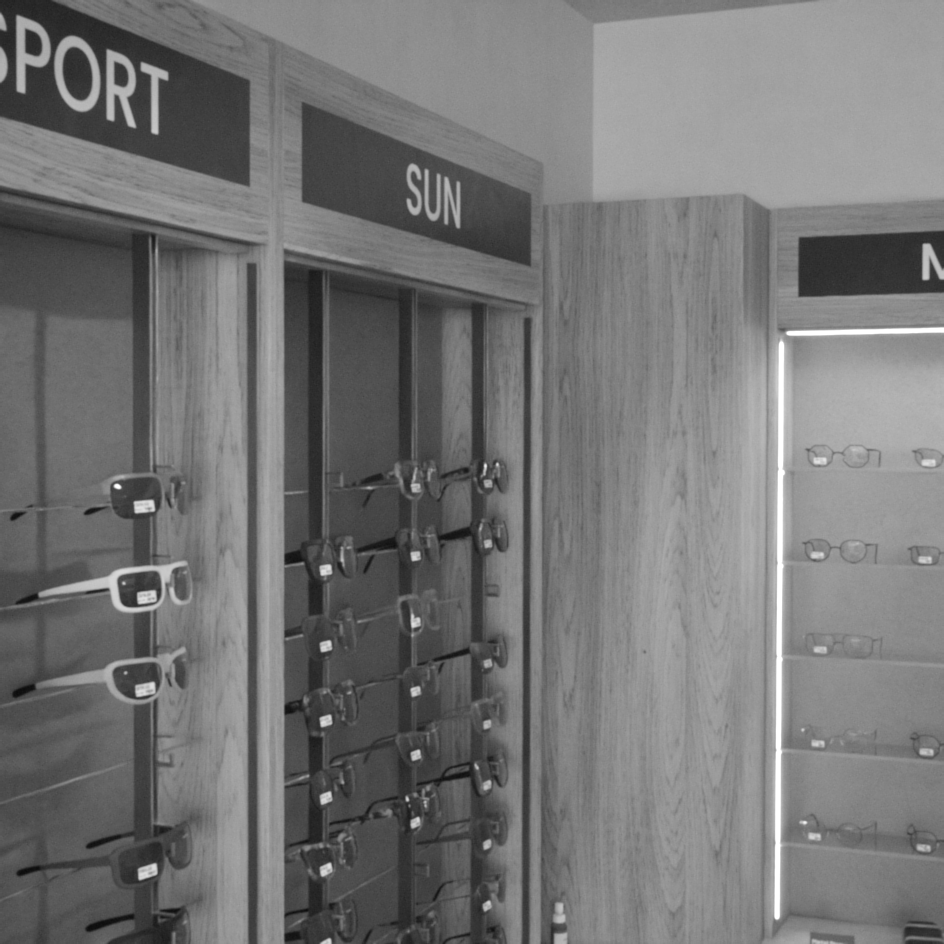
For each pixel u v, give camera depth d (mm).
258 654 1844
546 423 3158
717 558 3031
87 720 1817
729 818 3034
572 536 3143
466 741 2729
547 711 3171
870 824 3321
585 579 3134
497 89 3015
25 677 1714
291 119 1876
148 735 1677
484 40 2952
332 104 1970
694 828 3061
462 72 2859
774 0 3344
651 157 3495
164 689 1898
